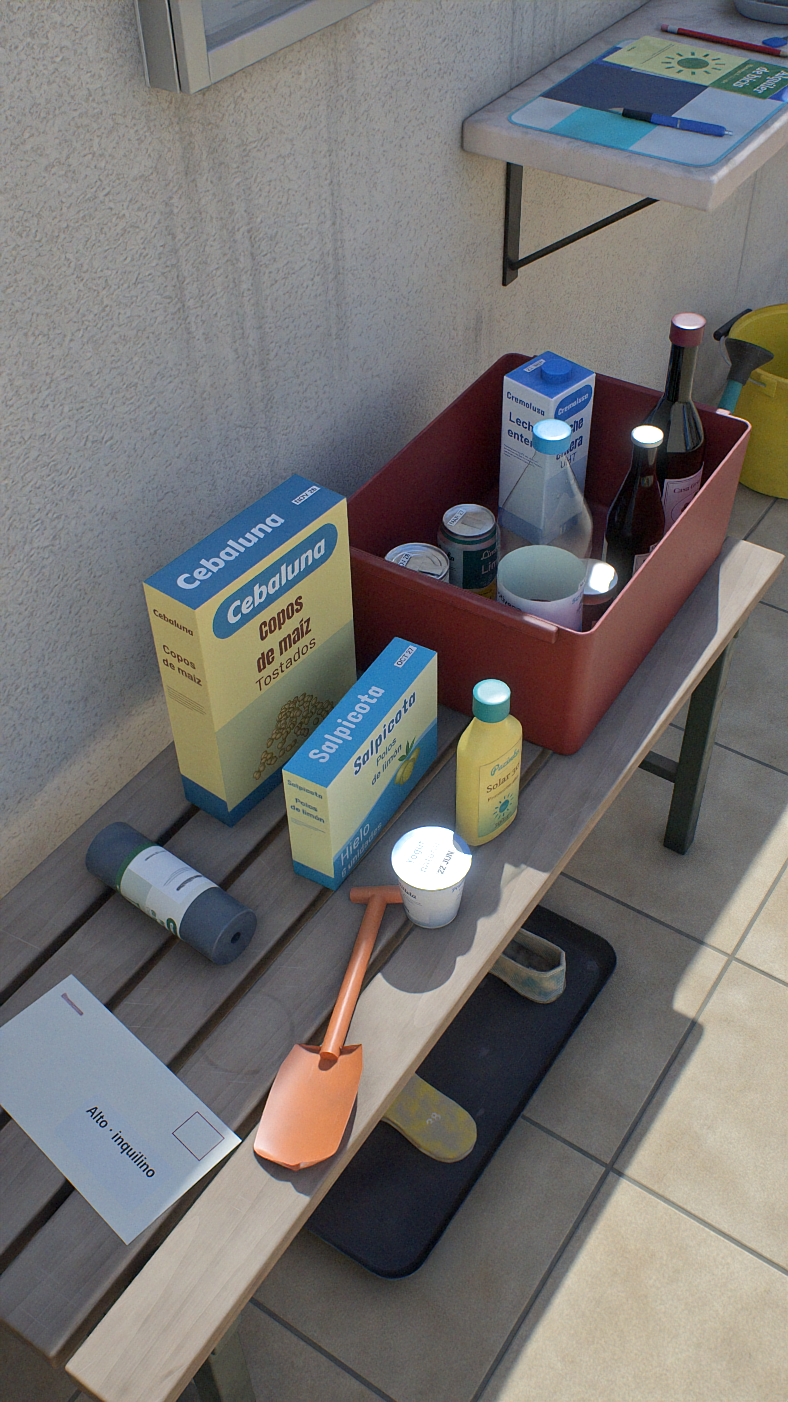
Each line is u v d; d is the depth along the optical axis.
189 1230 0.976
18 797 1.259
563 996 1.629
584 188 1.774
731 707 1.985
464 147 1.471
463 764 1.157
